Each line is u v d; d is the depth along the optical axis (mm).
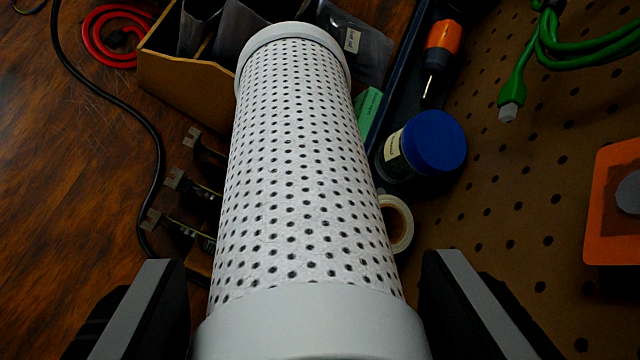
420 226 334
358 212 105
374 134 349
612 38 193
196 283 474
